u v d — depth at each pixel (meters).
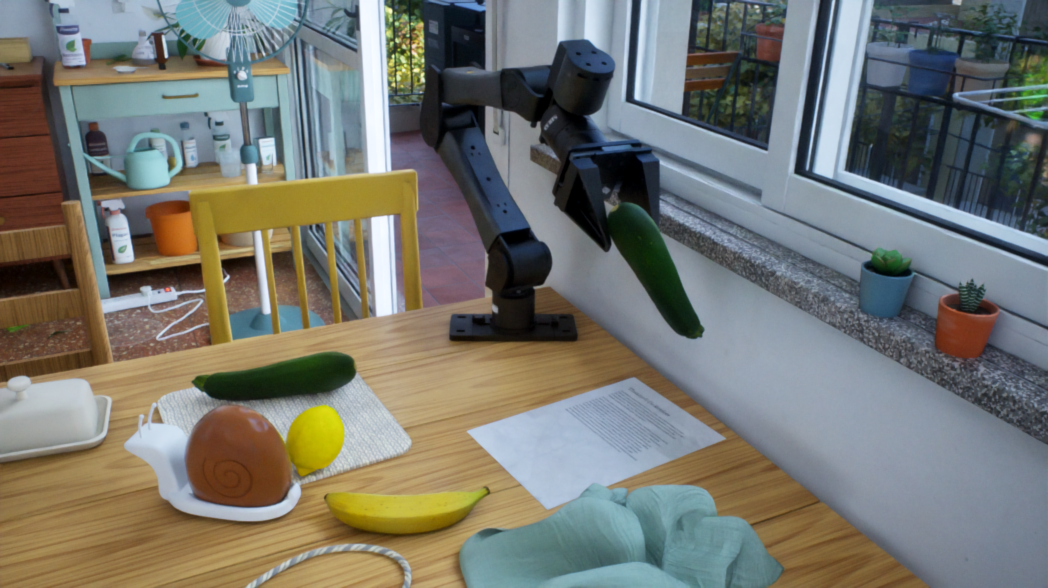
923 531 0.833
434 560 0.827
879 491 0.876
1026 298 0.737
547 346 1.245
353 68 2.560
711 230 1.034
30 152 2.863
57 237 1.397
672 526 0.817
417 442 1.012
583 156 0.981
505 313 1.247
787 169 0.973
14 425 0.955
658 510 0.810
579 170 0.952
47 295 1.415
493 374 1.166
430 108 1.295
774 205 1.002
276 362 1.184
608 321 1.329
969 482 0.776
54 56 3.162
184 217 3.262
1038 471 0.712
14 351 2.765
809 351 0.936
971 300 0.732
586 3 1.295
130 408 1.067
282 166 3.448
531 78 1.080
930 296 0.815
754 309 1.009
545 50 1.374
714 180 1.154
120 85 2.918
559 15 1.319
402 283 3.341
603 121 1.385
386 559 0.827
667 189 1.178
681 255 1.125
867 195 0.888
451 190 4.484
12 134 2.821
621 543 0.775
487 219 1.225
